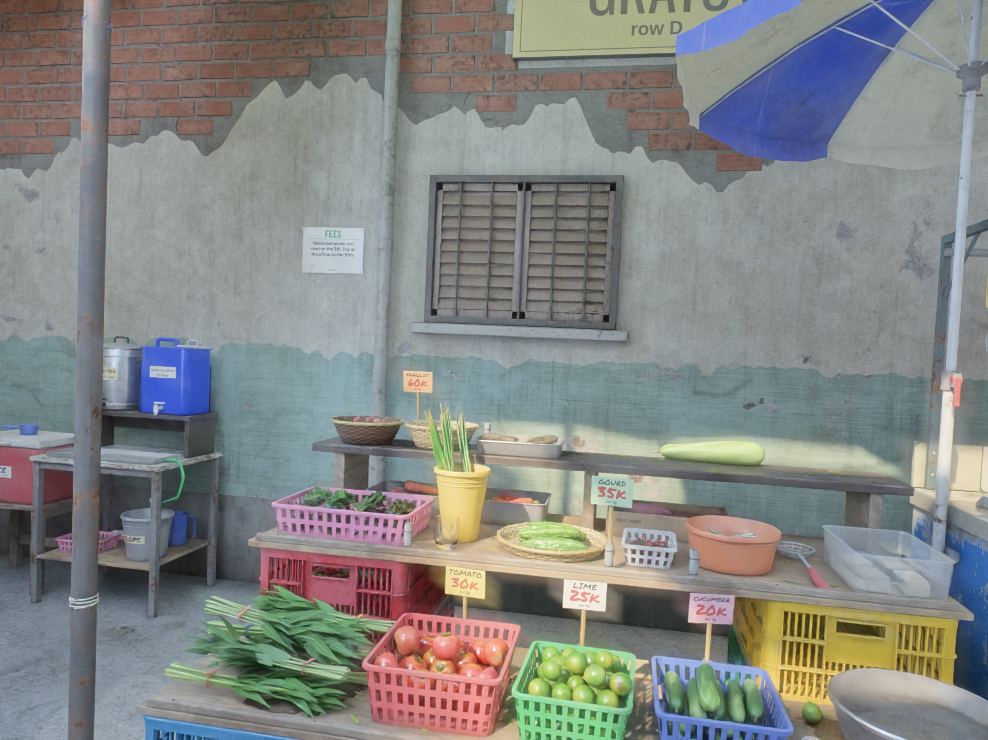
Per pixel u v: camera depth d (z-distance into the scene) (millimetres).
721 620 1589
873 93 2527
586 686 1371
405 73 3160
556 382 3080
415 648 1551
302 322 3288
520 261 3052
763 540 1708
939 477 1982
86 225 1367
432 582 2085
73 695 1405
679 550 1933
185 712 1421
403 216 3183
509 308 3088
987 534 1785
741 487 2953
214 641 1507
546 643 1598
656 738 1406
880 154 2712
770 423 2924
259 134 3298
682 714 1375
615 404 3037
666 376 2994
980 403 2779
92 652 1420
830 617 1603
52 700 2211
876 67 2425
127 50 3405
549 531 1840
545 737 1352
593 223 3019
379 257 3116
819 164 2860
